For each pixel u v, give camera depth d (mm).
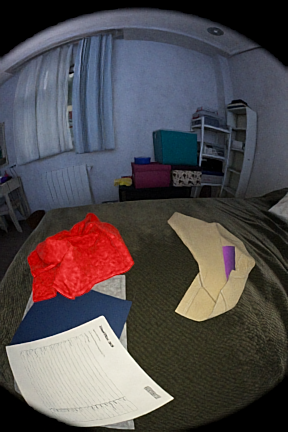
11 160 1127
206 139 1375
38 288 228
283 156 582
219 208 562
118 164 1488
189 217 493
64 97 802
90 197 1559
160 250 356
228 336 142
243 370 63
